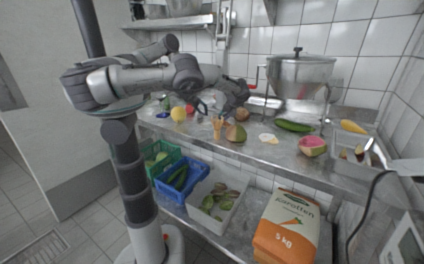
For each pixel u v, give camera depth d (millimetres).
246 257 1048
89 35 519
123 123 595
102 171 1698
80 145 1492
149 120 1046
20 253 1334
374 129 917
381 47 867
